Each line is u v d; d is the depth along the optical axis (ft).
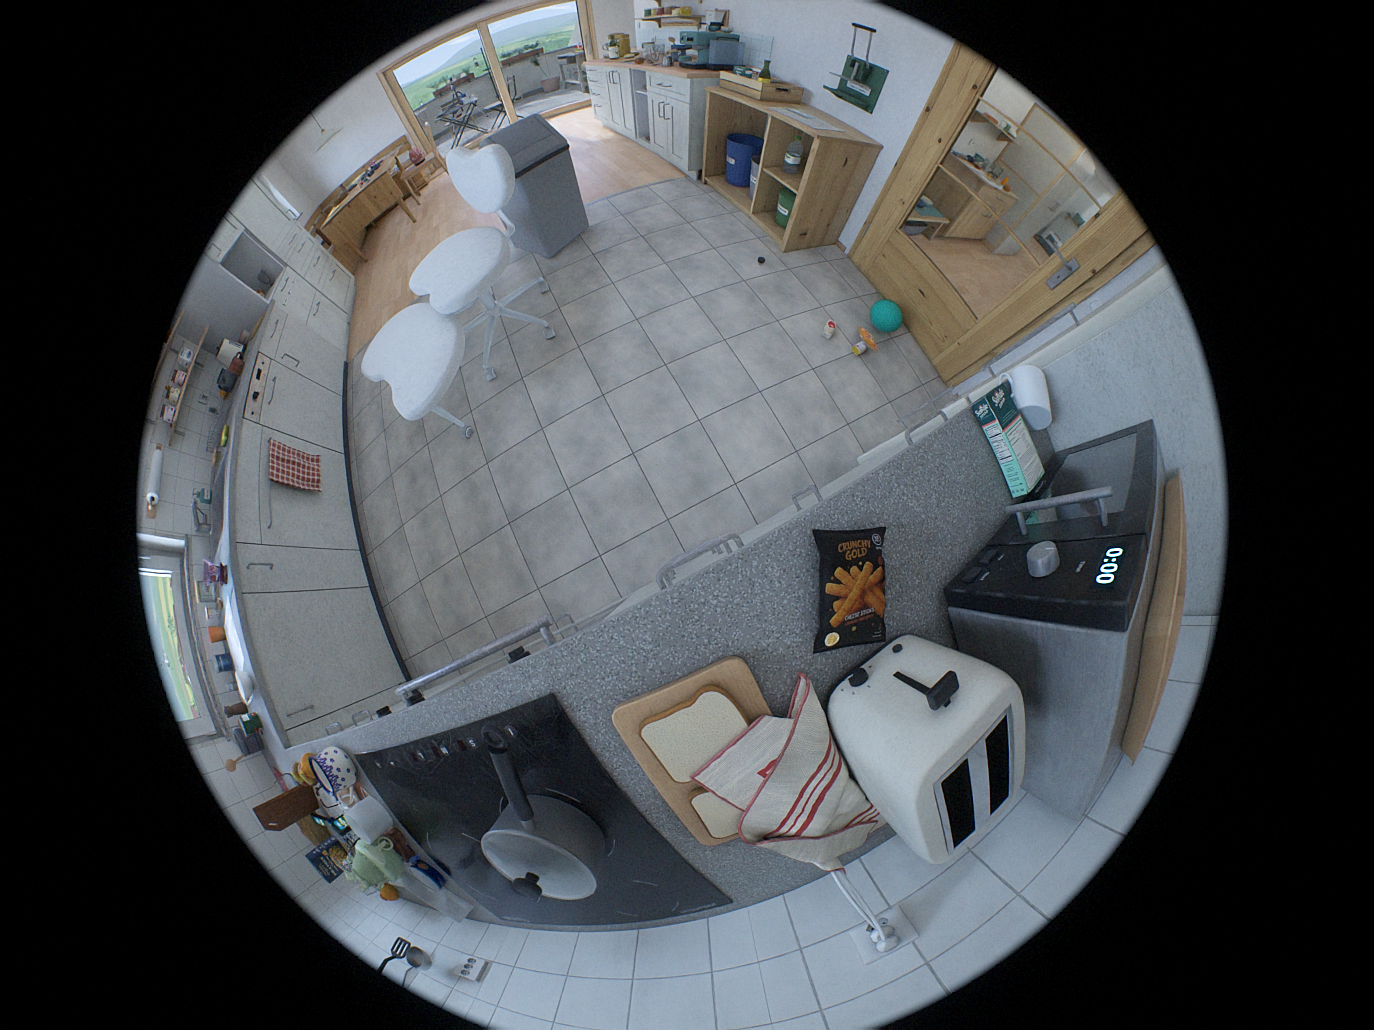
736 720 1.043
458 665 1.691
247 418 1.586
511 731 1.092
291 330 2.409
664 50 2.378
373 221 5.171
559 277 4.642
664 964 0.601
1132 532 0.335
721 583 1.189
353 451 4.309
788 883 1.002
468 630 4.021
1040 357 1.147
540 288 4.460
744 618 1.176
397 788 1.013
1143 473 0.353
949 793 0.650
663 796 1.042
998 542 1.075
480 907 0.891
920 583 1.189
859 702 0.924
